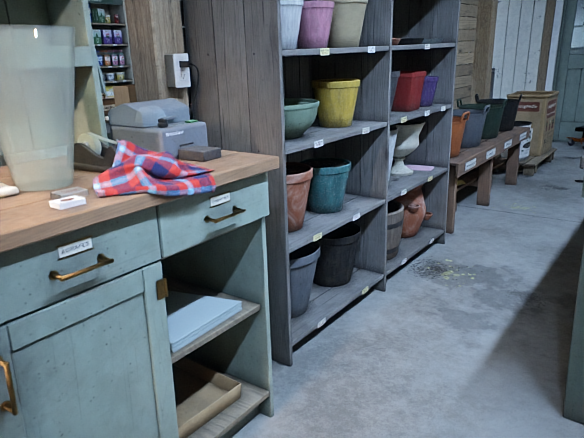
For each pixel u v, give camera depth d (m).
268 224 2.064
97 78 1.578
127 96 2.428
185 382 1.921
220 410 1.760
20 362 1.100
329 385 2.068
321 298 2.555
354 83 2.372
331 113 2.407
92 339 1.228
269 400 1.878
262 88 1.916
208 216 1.457
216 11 1.949
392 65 3.373
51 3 1.590
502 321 2.509
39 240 1.052
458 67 4.628
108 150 1.423
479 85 4.964
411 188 2.930
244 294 1.817
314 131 2.351
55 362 1.162
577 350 1.788
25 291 1.076
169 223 1.351
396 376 2.113
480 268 3.096
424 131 3.360
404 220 3.242
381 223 2.739
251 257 1.753
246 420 1.866
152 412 1.413
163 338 1.394
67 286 1.148
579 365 1.797
